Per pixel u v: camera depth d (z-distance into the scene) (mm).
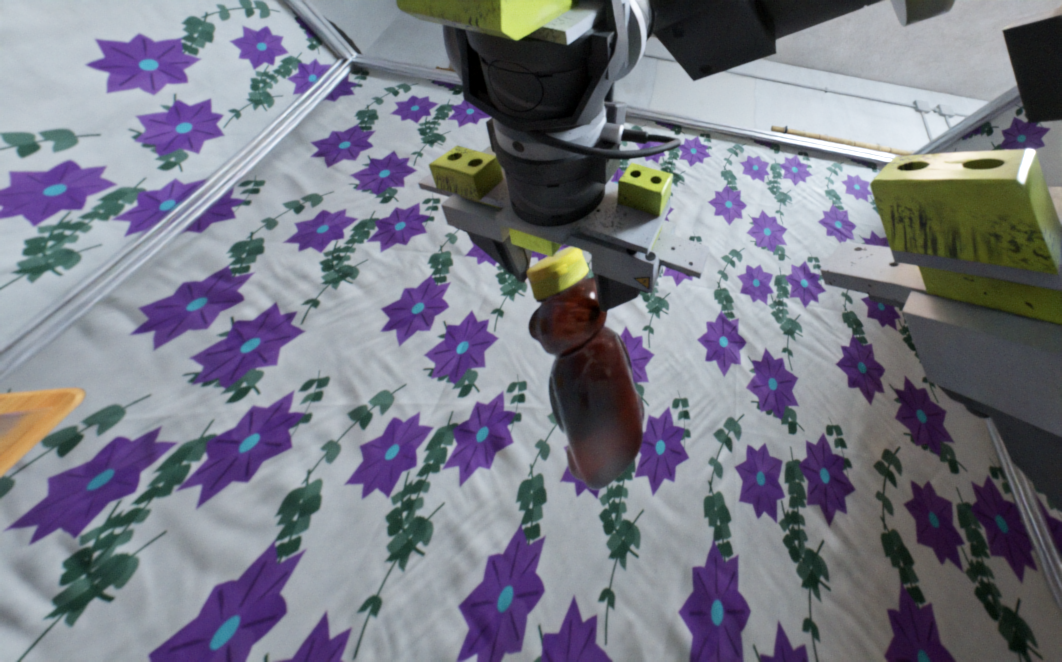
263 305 612
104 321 594
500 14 127
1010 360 98
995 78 2126
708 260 741
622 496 555
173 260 632
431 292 642
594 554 529
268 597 494
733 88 2004
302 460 540
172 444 541
